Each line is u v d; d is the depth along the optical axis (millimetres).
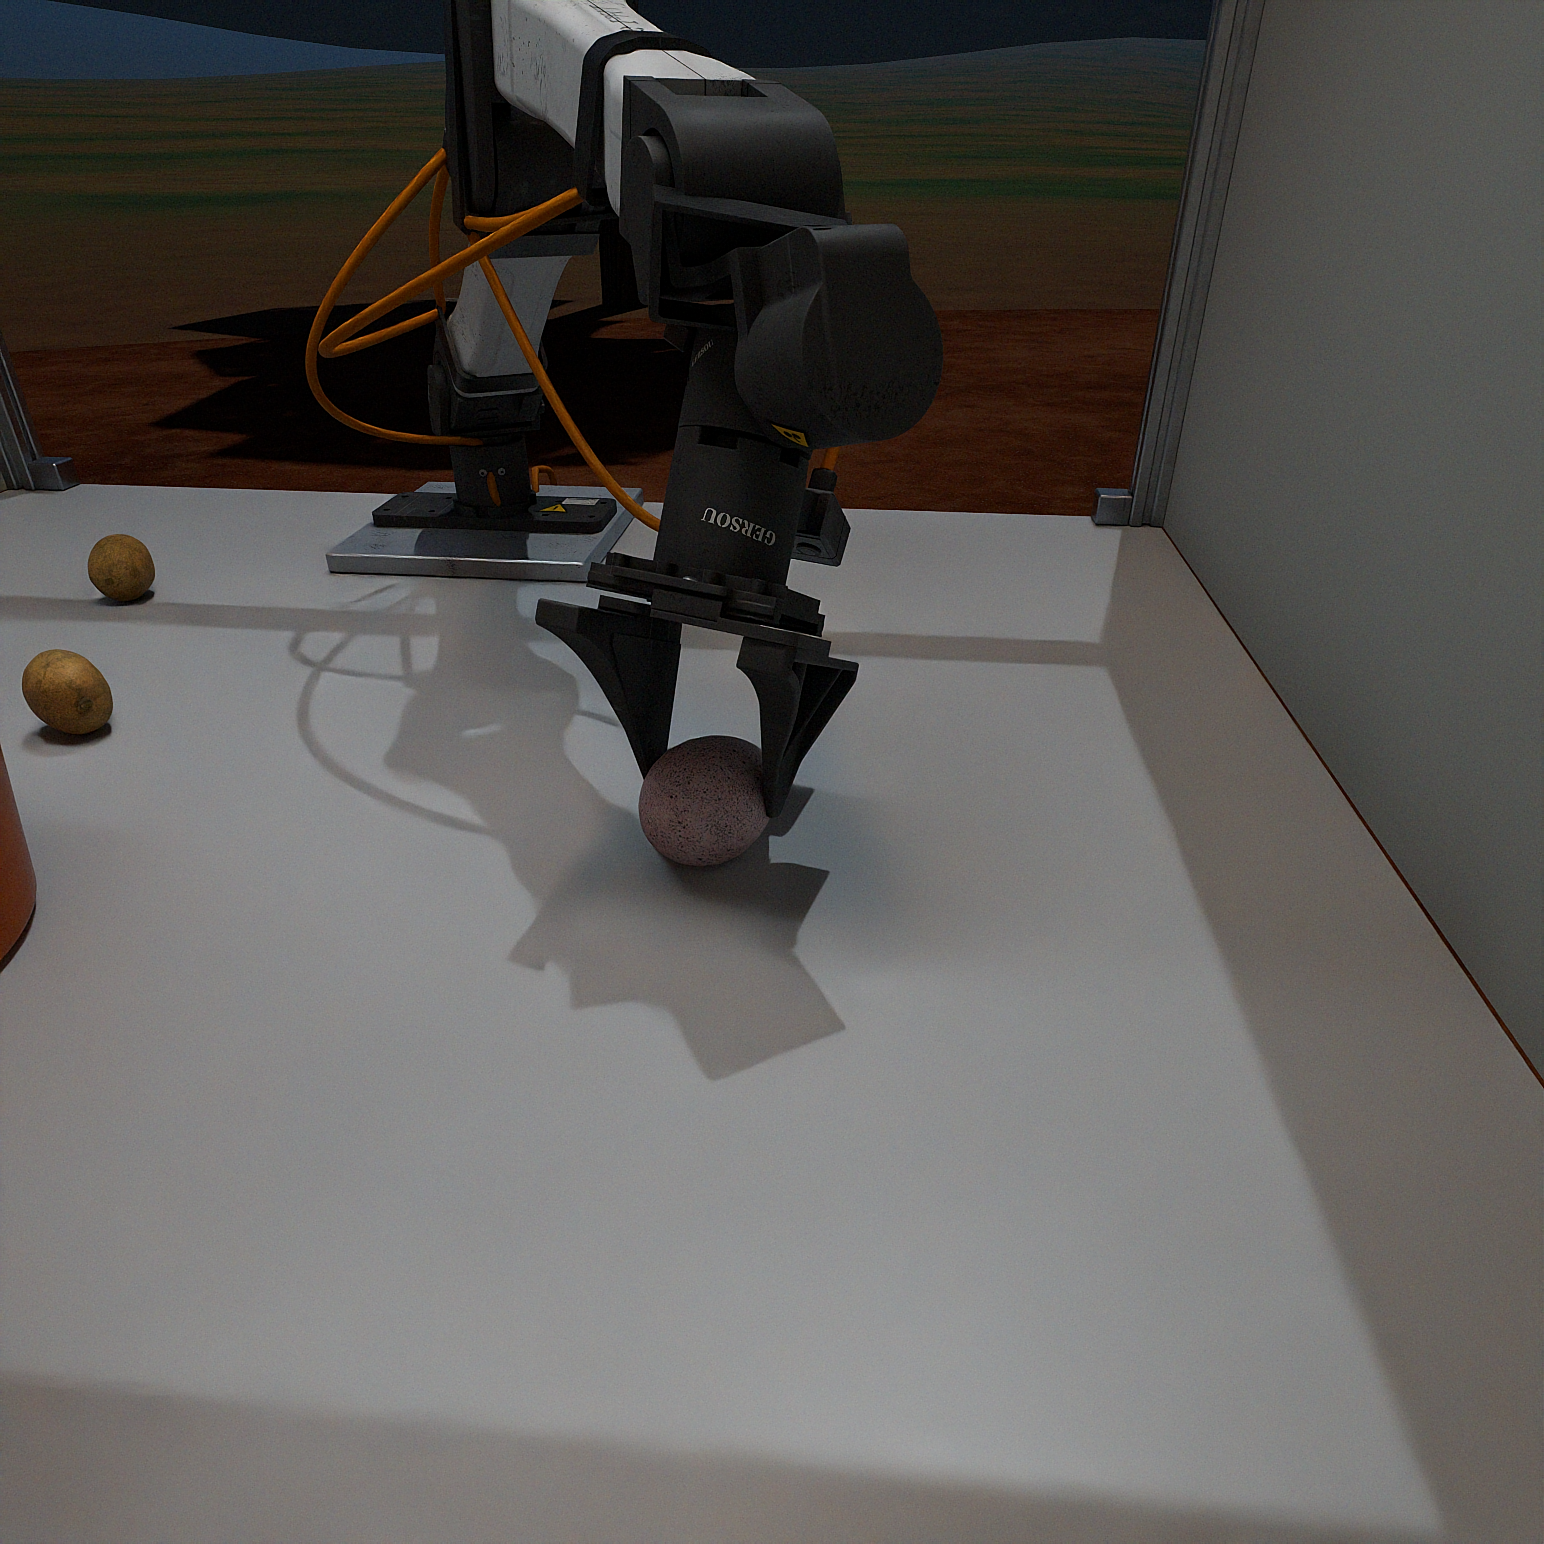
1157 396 889
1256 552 706
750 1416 282
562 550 839
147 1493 265
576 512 893
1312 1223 332
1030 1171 349
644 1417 281
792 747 477
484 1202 339
